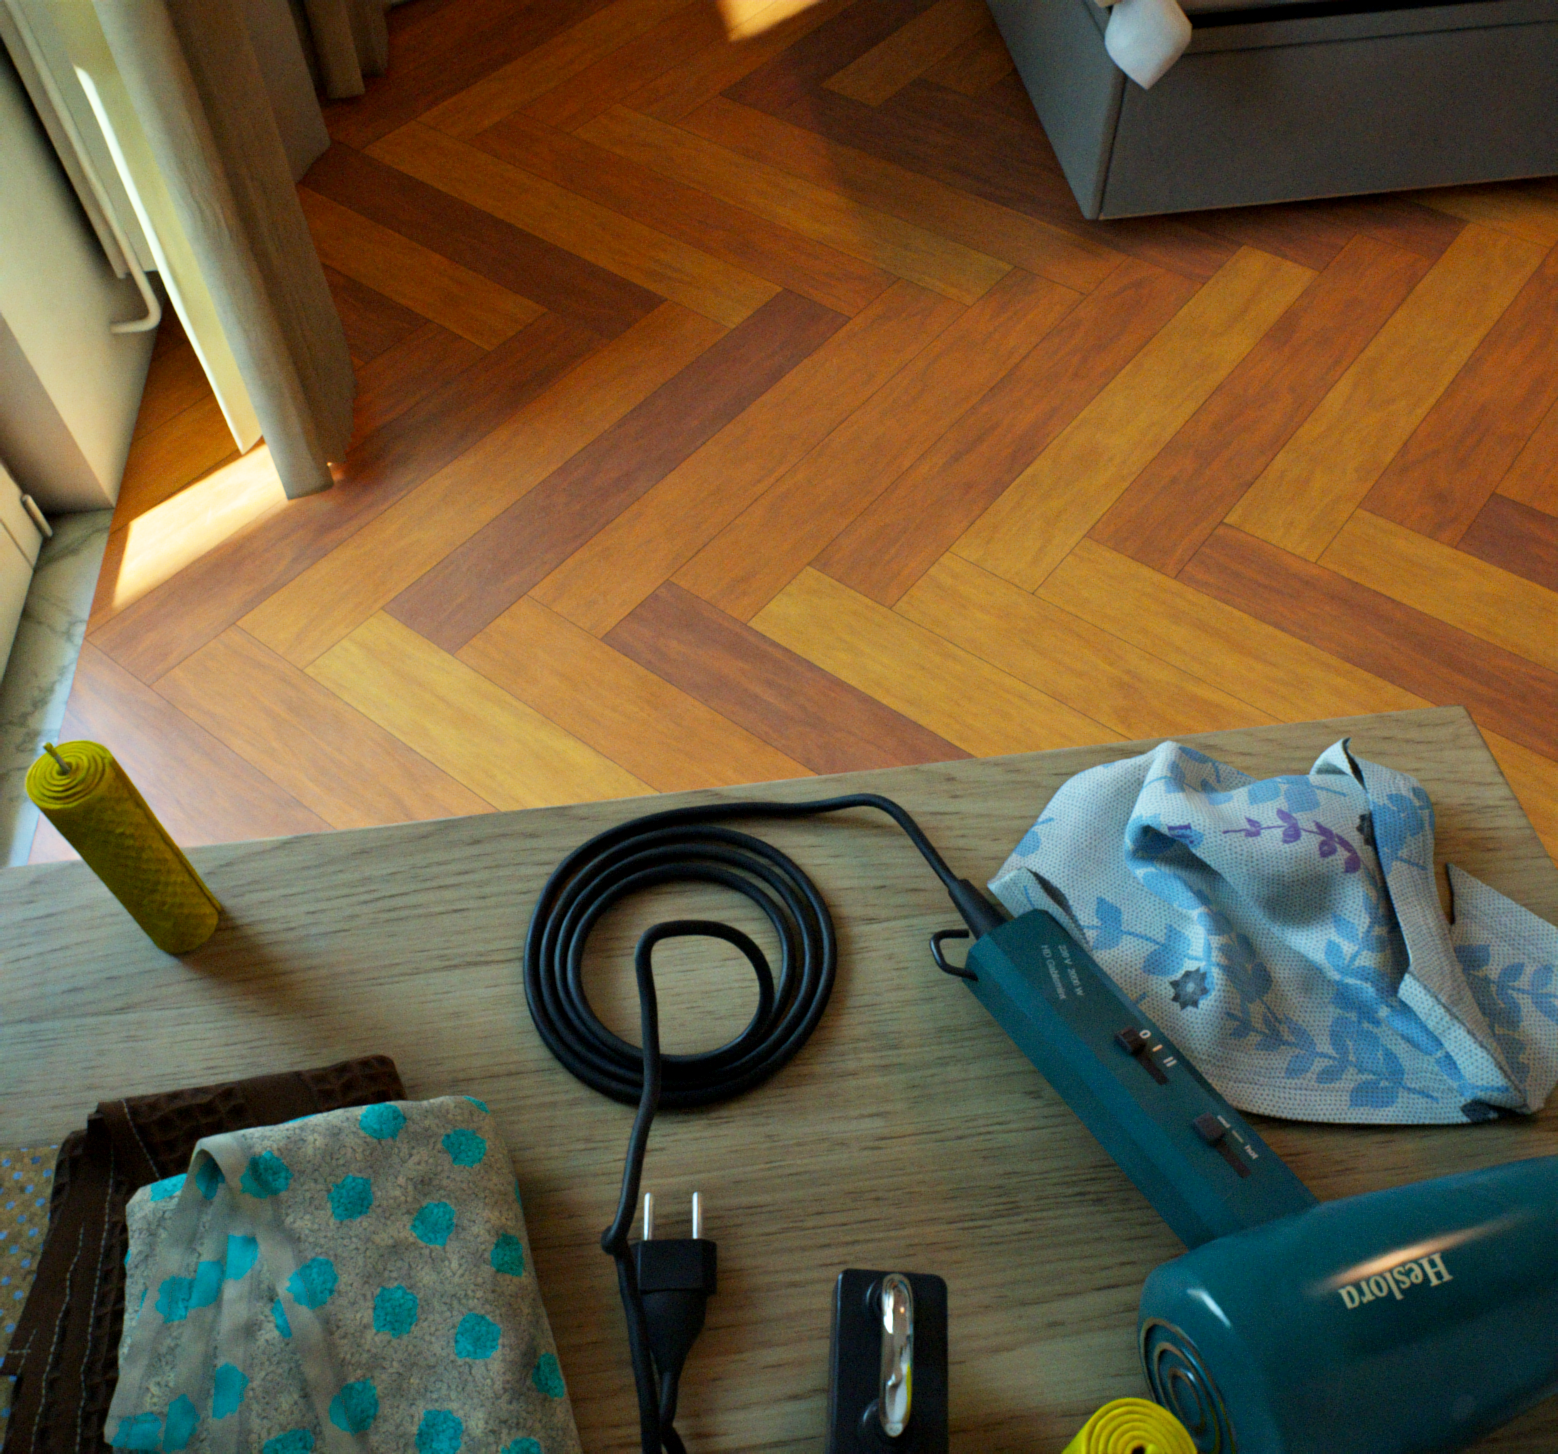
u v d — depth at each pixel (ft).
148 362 6.776
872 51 8.505
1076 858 2.029
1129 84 6.516
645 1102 1.615
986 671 5.471
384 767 5.252
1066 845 2.041
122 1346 1.542
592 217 7.484
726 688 5.449
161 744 5.345
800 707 5.382
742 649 5.572
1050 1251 1.701
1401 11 6.401
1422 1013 1.794
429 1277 1.572
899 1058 1.859
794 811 2.088
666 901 2.016
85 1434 1.540
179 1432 1.476
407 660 5.578
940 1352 1.408
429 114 8.171
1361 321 6.766
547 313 6.971
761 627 5.643
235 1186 1.584
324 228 7.472
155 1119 1.715
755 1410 1.600
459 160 7.860
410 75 8.454
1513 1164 1.592
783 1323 1.657
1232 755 2.153
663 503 6.106
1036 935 1.822
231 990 1.946
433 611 5.740
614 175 7.730
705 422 6.433
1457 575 5.723
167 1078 1.868
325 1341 1.511
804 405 6.491
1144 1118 1.632
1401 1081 1.815
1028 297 6.957
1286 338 6.702
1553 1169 1.564
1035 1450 1.568
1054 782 2.130
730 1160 1.779
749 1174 1.767
